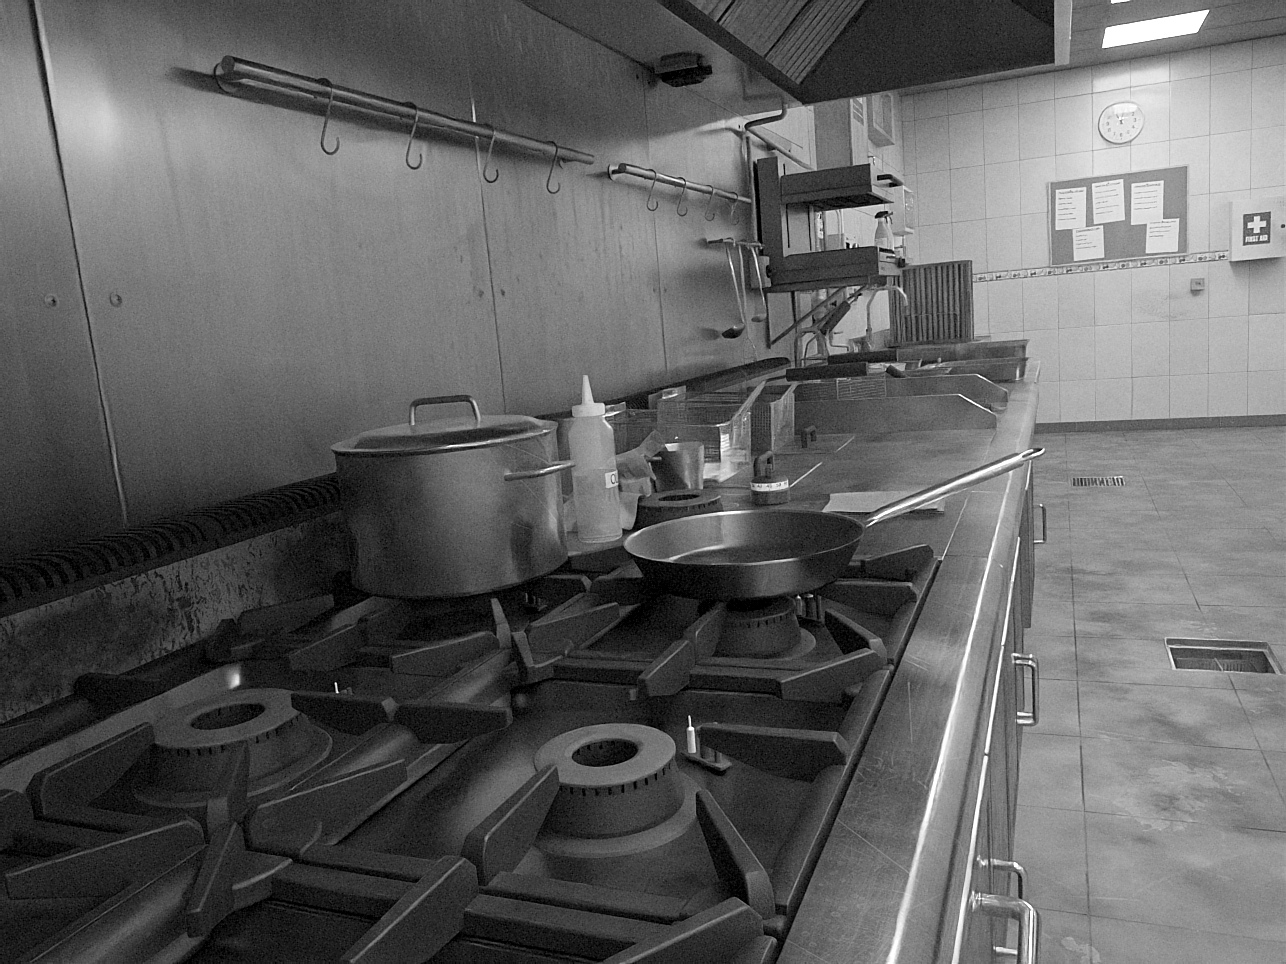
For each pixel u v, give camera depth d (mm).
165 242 1367
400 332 1853
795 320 4609
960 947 930
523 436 1196
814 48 3595
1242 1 5981
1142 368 7651
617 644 1207
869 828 640
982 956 1169
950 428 2443
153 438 1344
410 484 1159
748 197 3736
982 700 867
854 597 1103
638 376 2896
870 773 713
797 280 4049
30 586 993
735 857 572
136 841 661
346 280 1714
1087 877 2016
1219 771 2393
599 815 745
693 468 1721
